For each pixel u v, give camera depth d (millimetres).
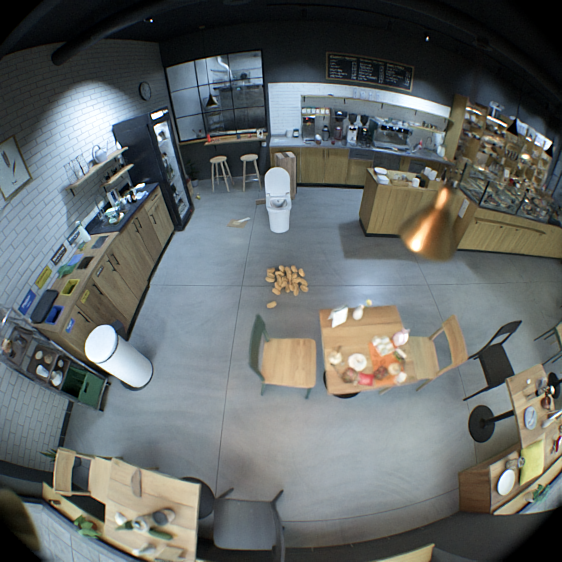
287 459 1488
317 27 2418
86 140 1842
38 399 1227
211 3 1370
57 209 1640
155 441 1557
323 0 1409
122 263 2193
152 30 1775
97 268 1797
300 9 1791
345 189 4287
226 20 2116
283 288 2691
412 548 583
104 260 1897
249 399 1860
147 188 2772
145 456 1447
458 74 2468
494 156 3234
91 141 1930
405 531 873
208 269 2958
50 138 1320
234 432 1657
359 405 1752
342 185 4323
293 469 1427
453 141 3383
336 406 1770
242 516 896
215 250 3203
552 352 1555
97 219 2283
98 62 1514
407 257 2943
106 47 1497
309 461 1464
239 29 2491
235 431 1664
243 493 1291
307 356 1654
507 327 1287
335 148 3693
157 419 1702
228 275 2869
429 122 3465
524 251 2718
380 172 2817
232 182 4571
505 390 1504
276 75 3204
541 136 2328
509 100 2360
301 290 2658
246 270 2912
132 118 2142
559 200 3343
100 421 1609
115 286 2073
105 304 1904
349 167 3949
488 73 2139
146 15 887
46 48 688
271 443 1588
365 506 1132
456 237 2877
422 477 1199
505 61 1183
